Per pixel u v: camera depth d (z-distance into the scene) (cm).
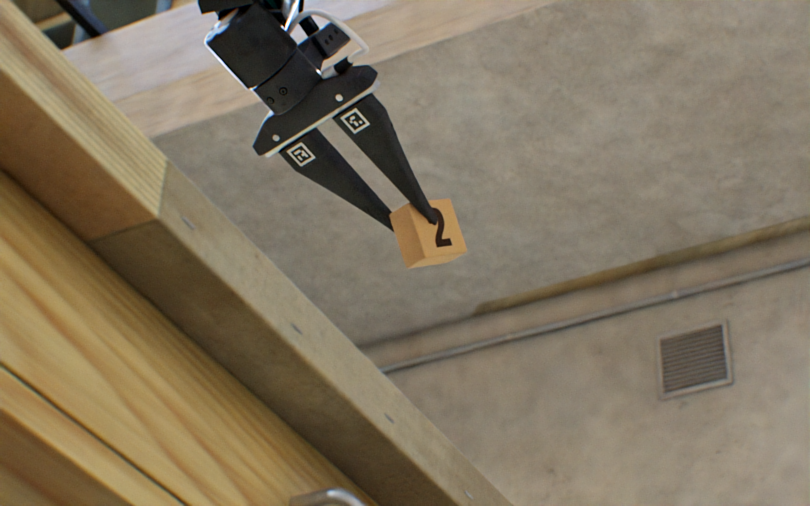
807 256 495.2
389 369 546.5
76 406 82.7
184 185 88.5
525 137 470.3
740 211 494.6
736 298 499.0
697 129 465.4
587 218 499.5
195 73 482.8
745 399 478.7
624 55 442.2
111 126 83.8
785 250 500.1
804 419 466.3
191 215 88.3
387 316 544.9
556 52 442.1
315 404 99.6
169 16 504.1
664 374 496.1
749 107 457.3
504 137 470.6
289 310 95.3
